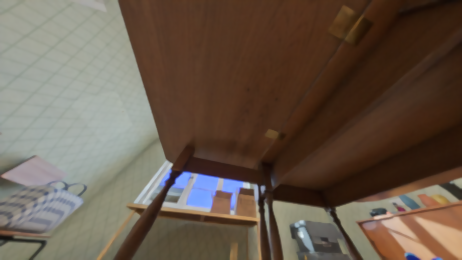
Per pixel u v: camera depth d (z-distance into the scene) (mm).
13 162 834
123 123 1620
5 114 756
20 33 734
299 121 369
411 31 184
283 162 445
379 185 490
